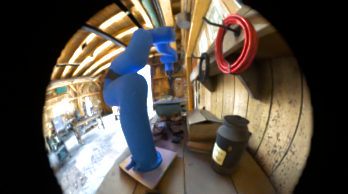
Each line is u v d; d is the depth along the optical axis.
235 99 0.423
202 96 1.248
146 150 0.233
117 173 0.223
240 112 0.386
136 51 0.155
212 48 0.193
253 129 0.282
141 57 0.170
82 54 0.904
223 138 0.189
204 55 0.215
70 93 1.836
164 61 0.547
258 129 0.248
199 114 0.482
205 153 0.337
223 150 0.193
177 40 2.606
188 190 0.186
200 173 0.243
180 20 0.558
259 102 0.232
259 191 0.101
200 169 0.259
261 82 0.195
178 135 0.486
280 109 0.124
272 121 0.167
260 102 0.226
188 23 0.606
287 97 0.084
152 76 4.697
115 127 2.846
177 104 0.704
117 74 0.195
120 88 0.150
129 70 0.189
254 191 0.112
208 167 0.262
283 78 0.079
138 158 0.230
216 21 0.269
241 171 0.206
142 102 0.196
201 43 0.791
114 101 0.181
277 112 0.140
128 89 0.154
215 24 0.063
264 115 0.210
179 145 0.408
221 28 0.074
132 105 0.175
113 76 0.191
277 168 0.103
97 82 4.319
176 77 4.802
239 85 0.358
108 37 0.940
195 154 0.338
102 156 1.252
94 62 2.033
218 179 0.206
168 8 0.508
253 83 0.213
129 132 0.196
